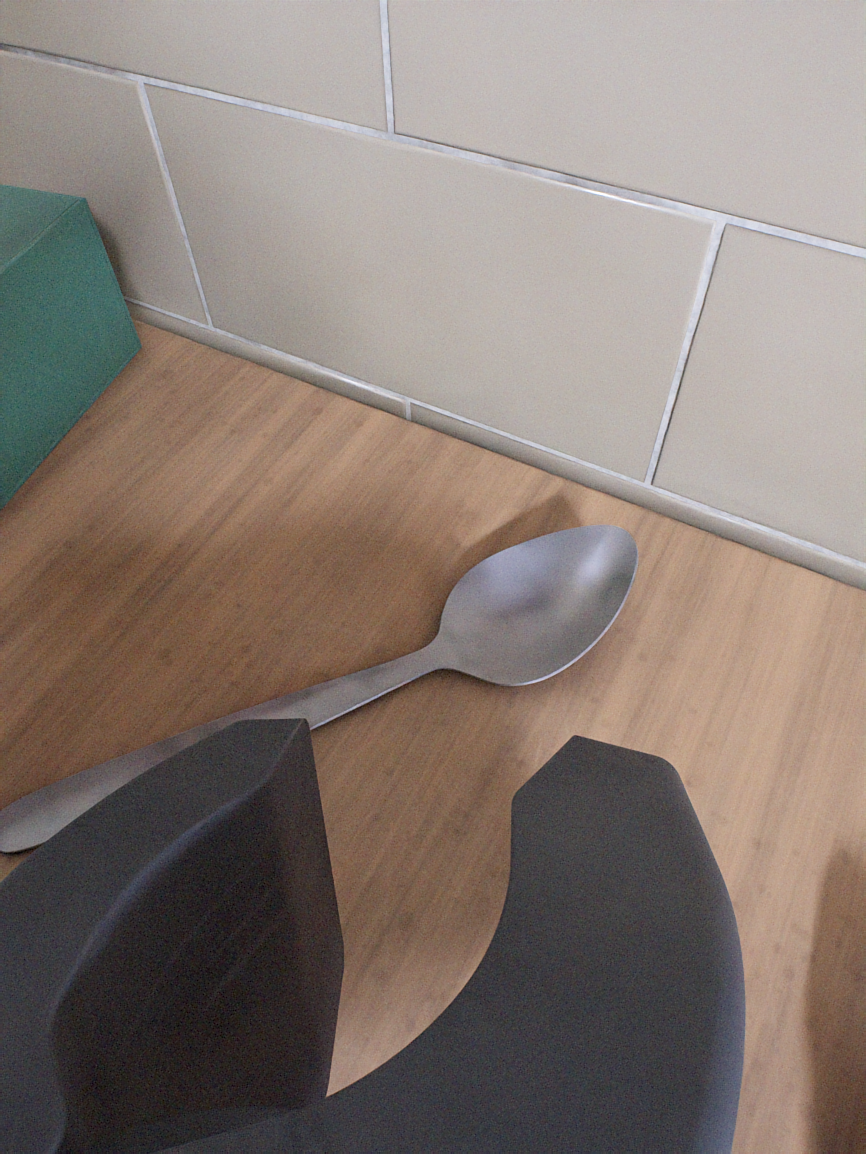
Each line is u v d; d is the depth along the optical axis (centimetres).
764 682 21.9
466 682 22.2
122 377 30.5
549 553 23.3
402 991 17.7
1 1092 6.7
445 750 21.1
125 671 22.8
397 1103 6.4
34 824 20.1
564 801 10.5
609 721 21.4
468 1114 6.3
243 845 11.0
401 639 23.1
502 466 27.1
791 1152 15.7
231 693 22.3
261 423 28.7
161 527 26.0
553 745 21.0
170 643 23.3
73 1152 6.5
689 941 7.9
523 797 10.5
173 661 22.9
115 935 8.7
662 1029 6.9
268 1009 12.1
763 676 22.0
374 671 22.3
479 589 23.6
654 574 24.2
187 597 24.3
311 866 13.7
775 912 18.4
